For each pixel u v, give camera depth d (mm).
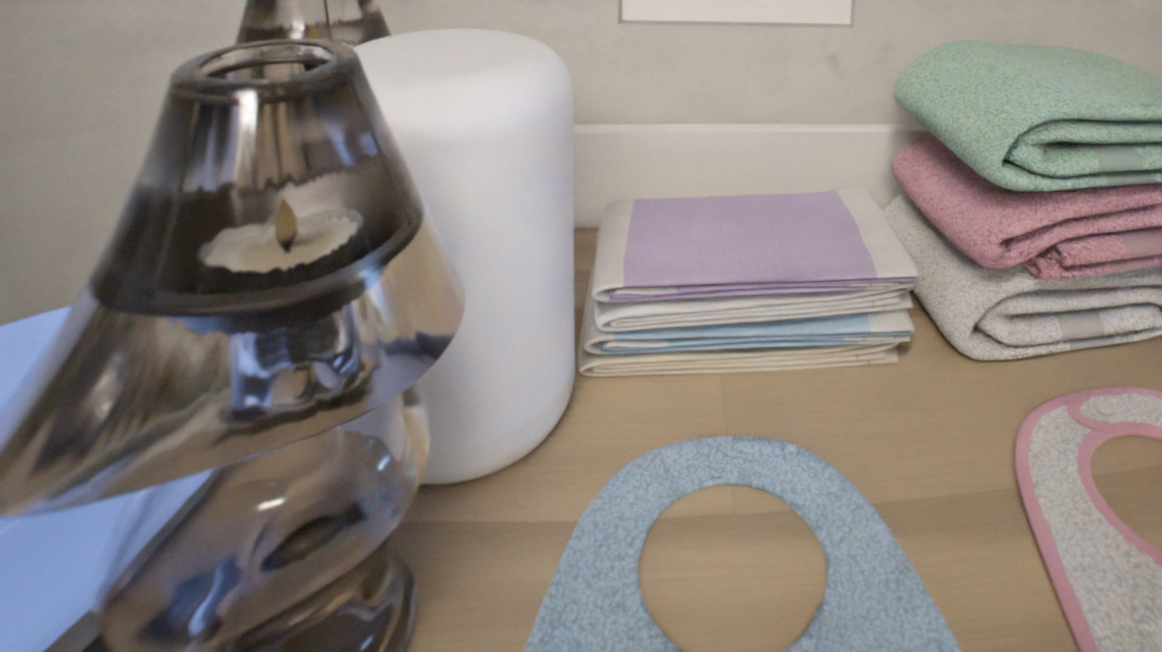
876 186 668
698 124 650
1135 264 493
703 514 369
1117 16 705
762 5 657
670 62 656
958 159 560
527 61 385
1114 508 375
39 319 340
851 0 668
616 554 338
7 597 278
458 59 380
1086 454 405
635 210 552
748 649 300
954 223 509
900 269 494
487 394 364
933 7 679
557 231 392
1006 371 486
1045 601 324
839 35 672
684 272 477
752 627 310
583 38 643
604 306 467
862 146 660
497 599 314
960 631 310
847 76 680
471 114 342
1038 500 373
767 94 673
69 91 596
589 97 652
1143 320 508
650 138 634
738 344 472
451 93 343
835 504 374
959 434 429
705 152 642
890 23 677
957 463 407
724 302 476
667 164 639
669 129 636
